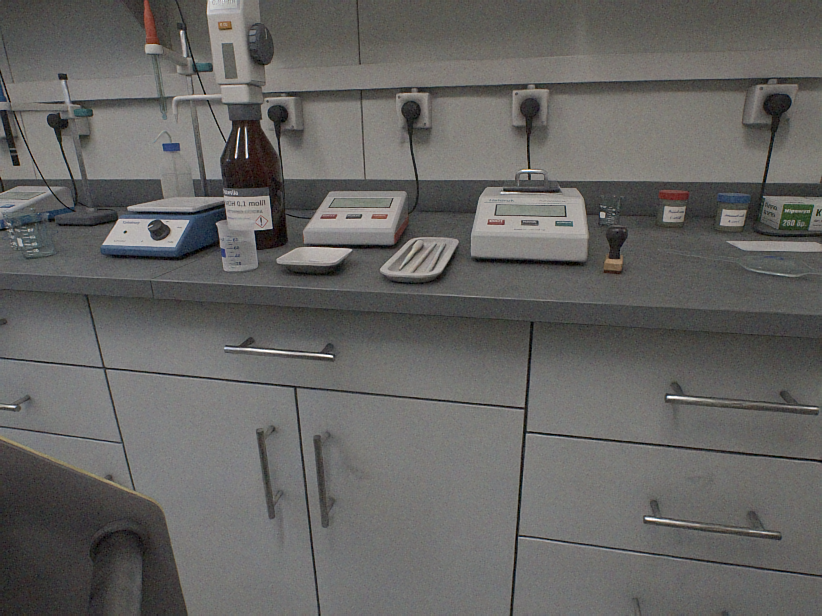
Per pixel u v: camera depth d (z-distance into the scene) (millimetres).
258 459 858
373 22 1145
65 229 1111
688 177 1114
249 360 794
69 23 1297
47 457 303
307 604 953
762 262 756
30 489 301
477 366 714
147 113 1334
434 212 1235
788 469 668
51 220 1231
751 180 1089
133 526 329
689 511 719
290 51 1204
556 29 1074
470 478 780
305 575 928
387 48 1157
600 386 686
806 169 1060
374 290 656
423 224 1088
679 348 646
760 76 999
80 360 870
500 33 1099
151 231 818
